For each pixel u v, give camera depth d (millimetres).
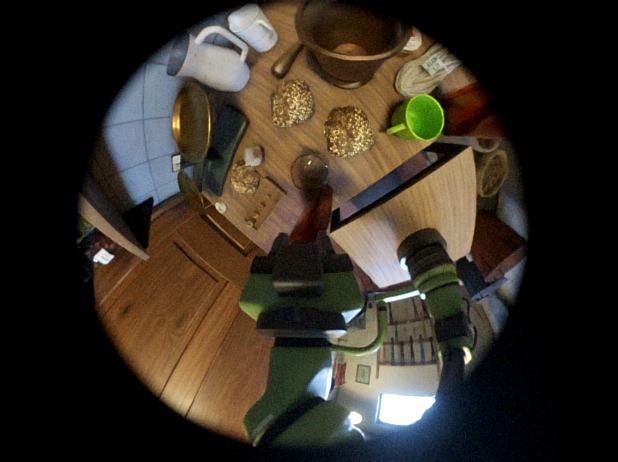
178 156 179
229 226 592
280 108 173
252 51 98
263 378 267
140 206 209
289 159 274
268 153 276
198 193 278
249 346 341
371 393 682
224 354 257
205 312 318
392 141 177
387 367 949
